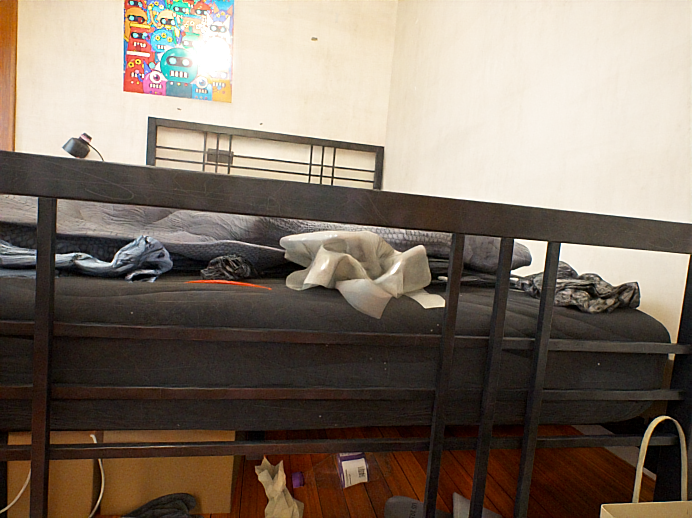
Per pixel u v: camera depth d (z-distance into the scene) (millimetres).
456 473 992
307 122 2438
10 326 432
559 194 993
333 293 575
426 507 534
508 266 523
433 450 528
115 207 676
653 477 715
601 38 897
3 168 407
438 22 1821
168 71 2269
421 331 552
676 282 699
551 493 930
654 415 721
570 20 996
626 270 796
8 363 453
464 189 1474
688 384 608
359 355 526
